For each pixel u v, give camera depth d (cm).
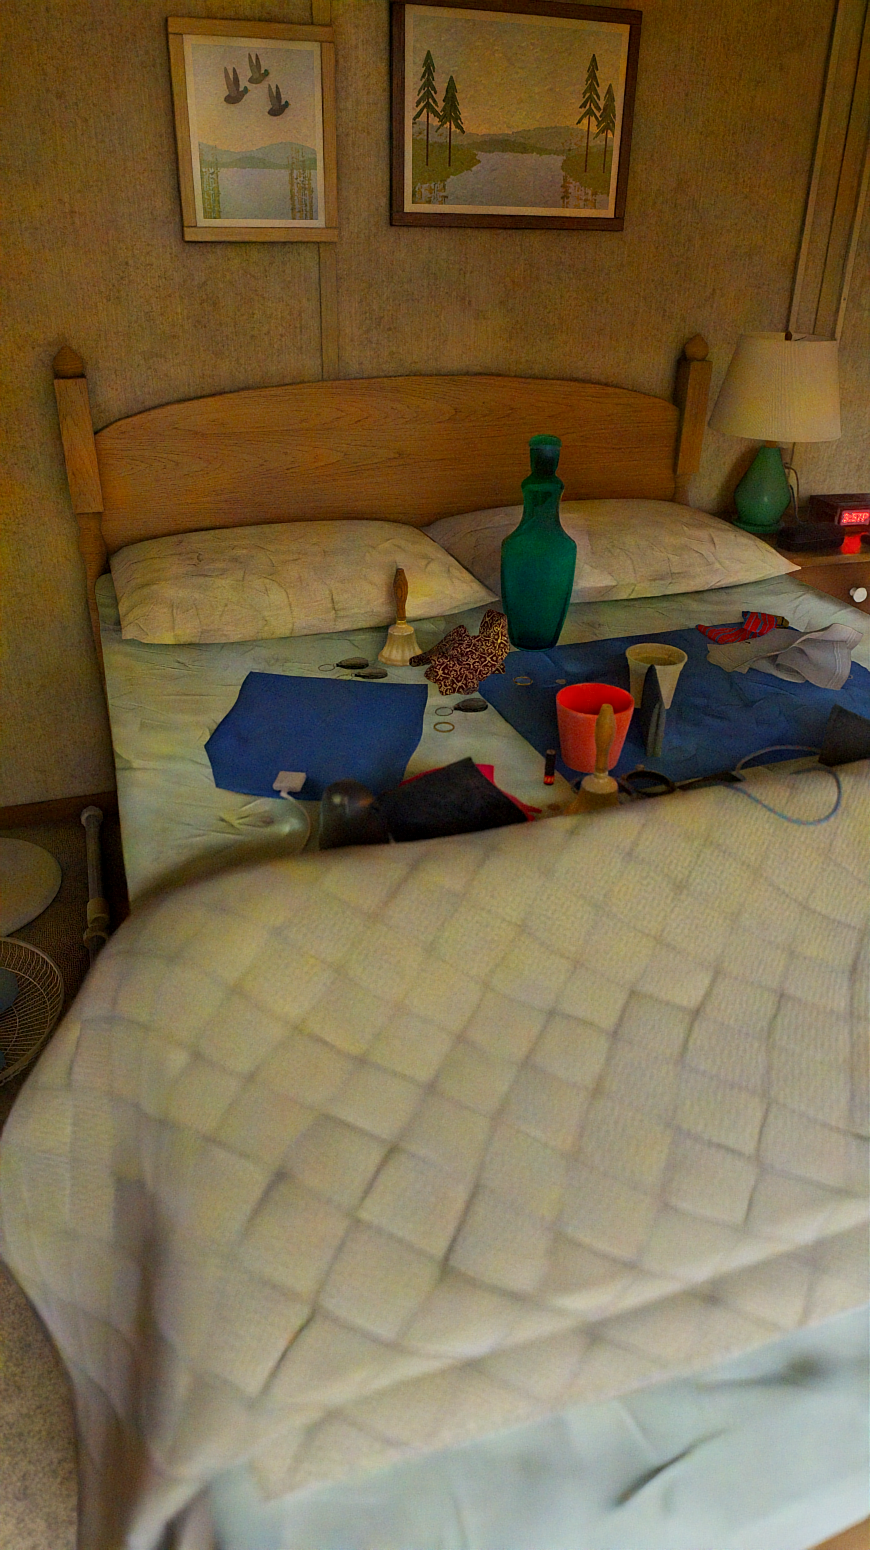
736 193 214.1
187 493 202.5
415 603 173.7
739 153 210.1
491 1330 62.2
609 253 211.4
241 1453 56.6
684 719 151.2
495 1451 58.0
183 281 187.7
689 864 97.8
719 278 222.0
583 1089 80.8
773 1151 75.5
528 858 95.3
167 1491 58.6
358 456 210.4
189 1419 59.6
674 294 220.4
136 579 172.7
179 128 174.1
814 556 216.6
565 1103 79.5
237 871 93.8
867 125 216.1
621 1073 82.4
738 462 245.9
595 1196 71.9
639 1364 62.0
